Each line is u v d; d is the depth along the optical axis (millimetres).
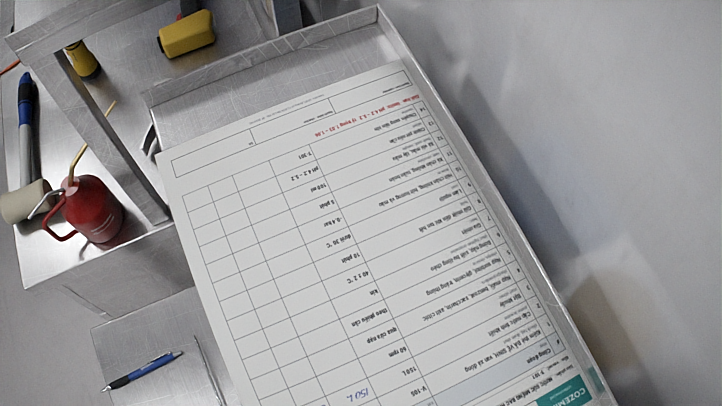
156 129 413
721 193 237
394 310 357
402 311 357
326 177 397
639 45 255
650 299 327
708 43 211
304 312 355
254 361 340
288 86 431
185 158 402
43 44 438
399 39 428
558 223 413
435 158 405
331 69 438
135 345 726
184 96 426
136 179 689
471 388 336
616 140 306
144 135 834
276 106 422
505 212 369
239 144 407
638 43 256
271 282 363
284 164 401
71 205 710
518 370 341
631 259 334
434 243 377
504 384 337
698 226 261
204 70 416
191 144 407
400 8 541
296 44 440
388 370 340
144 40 961
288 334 349
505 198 489
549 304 355
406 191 394
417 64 417
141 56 945
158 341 731
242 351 343
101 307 953
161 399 695
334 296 360
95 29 458
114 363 713
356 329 351
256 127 414
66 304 1636
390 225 382
